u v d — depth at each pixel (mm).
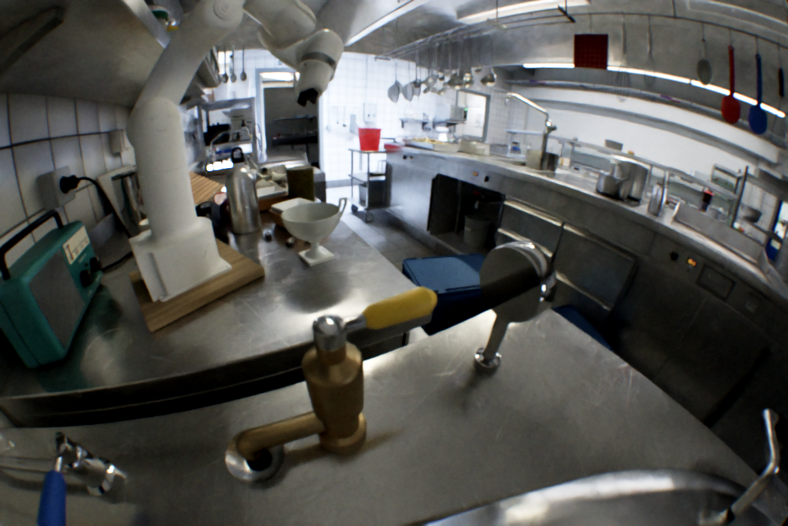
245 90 2285
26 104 180
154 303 310
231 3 251
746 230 1597
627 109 3143
